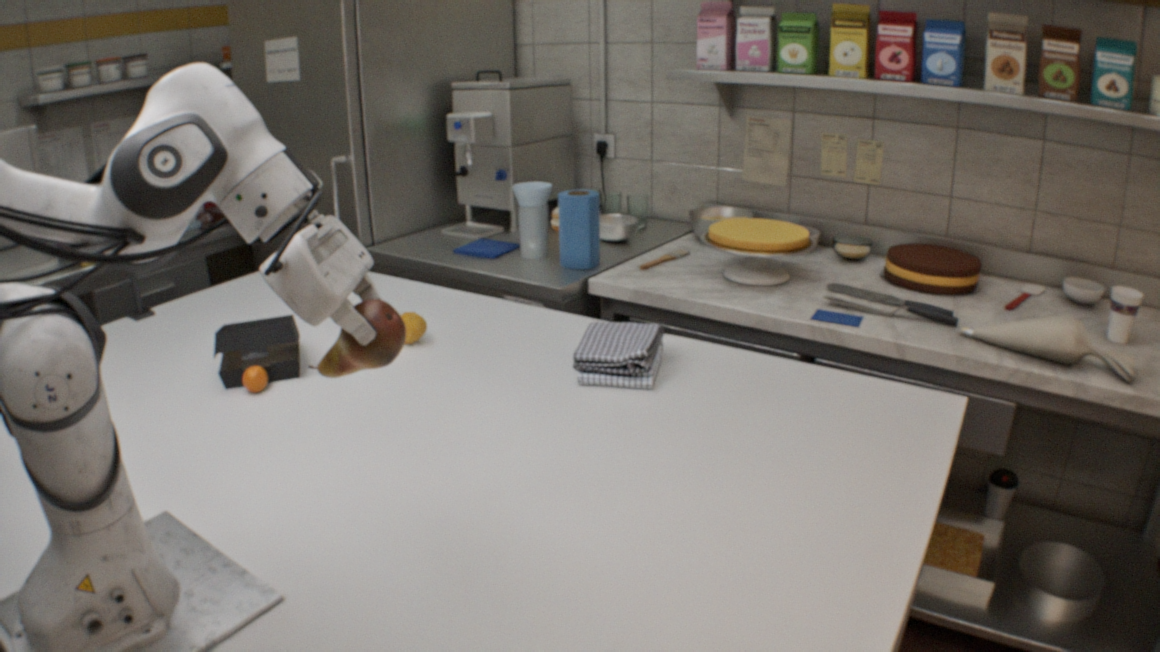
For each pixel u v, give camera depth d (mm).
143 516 954
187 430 1199
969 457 2167
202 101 618
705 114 2339
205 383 1380
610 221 2339
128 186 555
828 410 1256
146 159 561
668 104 2402
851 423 1209
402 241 2328
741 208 2347
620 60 2449
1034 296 1772
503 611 813
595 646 760
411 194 2401
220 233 2605
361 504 1010
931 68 1698
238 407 1285
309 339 1595
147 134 567
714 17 2010
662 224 2482
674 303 1797
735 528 953
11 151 2003
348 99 2109
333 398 1322
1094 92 1481
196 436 1180
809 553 896
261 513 980
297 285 619
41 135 2443
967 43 1811
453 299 1832
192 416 1248
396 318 729
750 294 1795
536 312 1736
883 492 1014
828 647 741
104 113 2656
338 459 1123
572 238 1971
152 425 1212
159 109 596
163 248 614
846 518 961
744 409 1268
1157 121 1354
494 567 887
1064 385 1316
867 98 2028
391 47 2193
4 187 554
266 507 994
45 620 640
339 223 781
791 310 1687
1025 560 1778
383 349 713
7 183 558
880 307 1700
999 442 1458
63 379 571
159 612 738
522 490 1047
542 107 2380
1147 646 1435
